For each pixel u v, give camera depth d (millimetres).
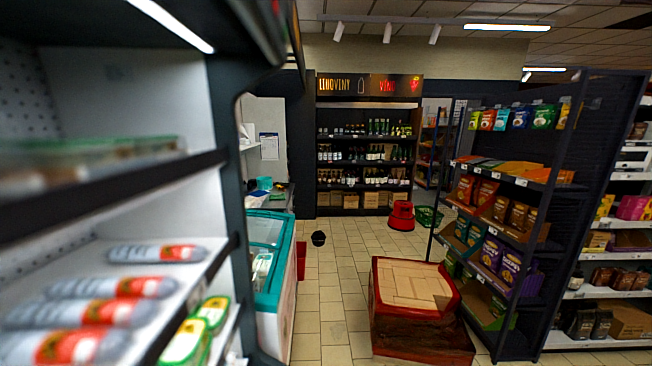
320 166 4056
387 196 4062
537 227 1200
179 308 413
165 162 375
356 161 3645
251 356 884
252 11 319
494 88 3837
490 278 1563
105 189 267
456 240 2149
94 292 439
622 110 1048
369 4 2669
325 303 2007
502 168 1545
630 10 2751
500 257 1591
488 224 1559
